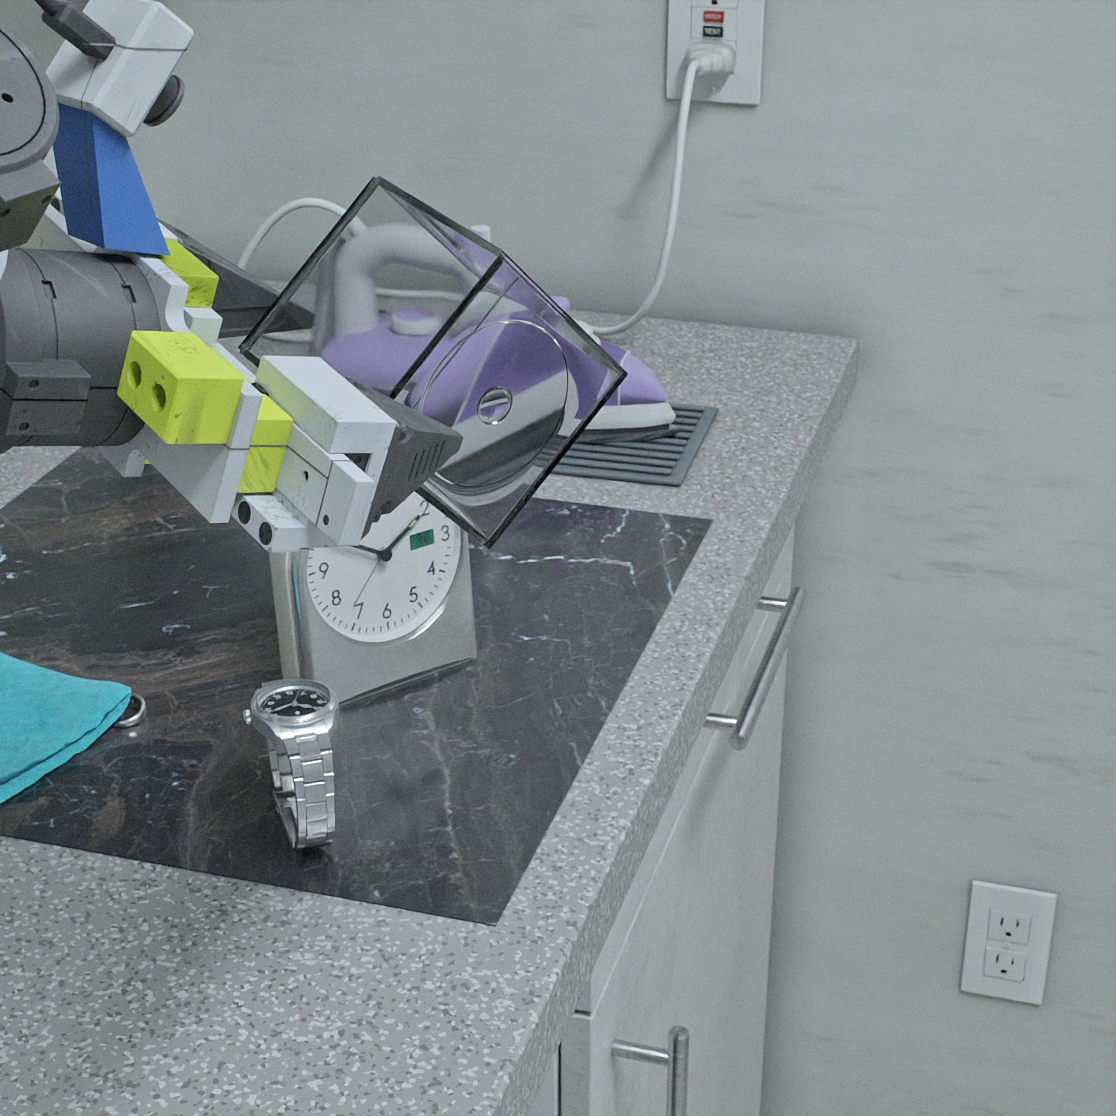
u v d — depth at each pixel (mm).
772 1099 1832
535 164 1510
